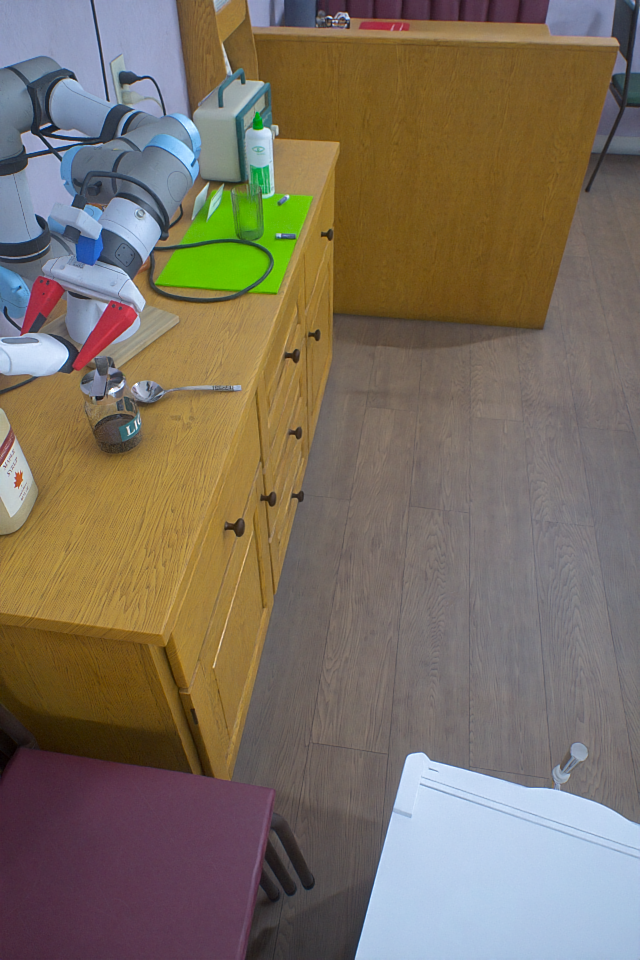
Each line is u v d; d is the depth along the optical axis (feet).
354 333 8.906
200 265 4.633
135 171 2.464
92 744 3.692
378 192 7.992
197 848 2.841
